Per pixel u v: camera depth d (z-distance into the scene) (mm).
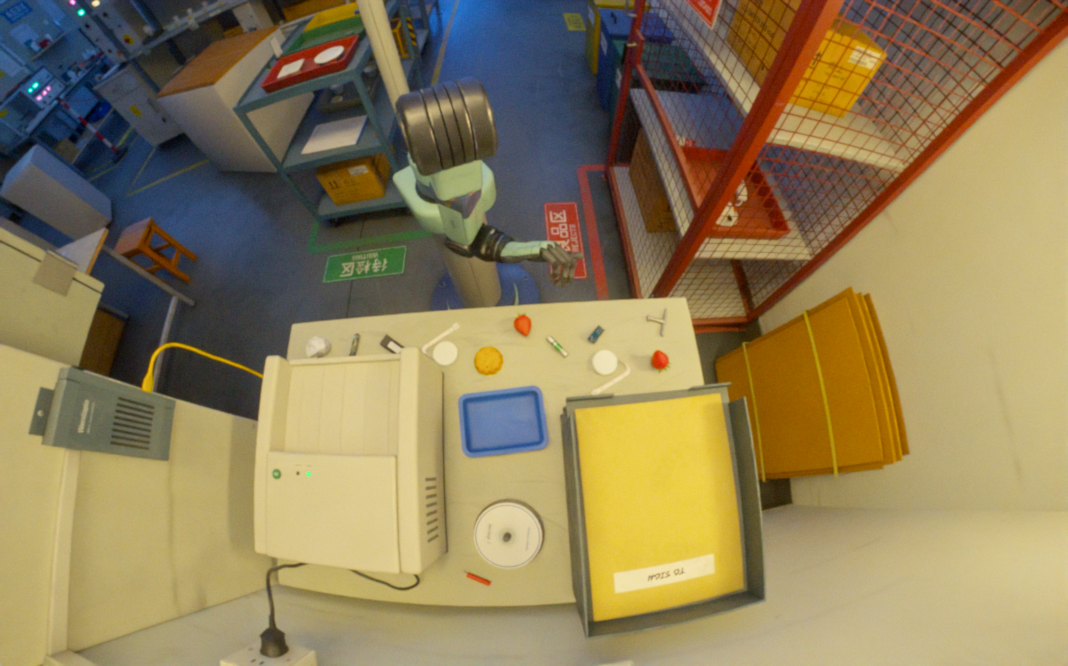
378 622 497
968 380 493
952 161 464
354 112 1389
